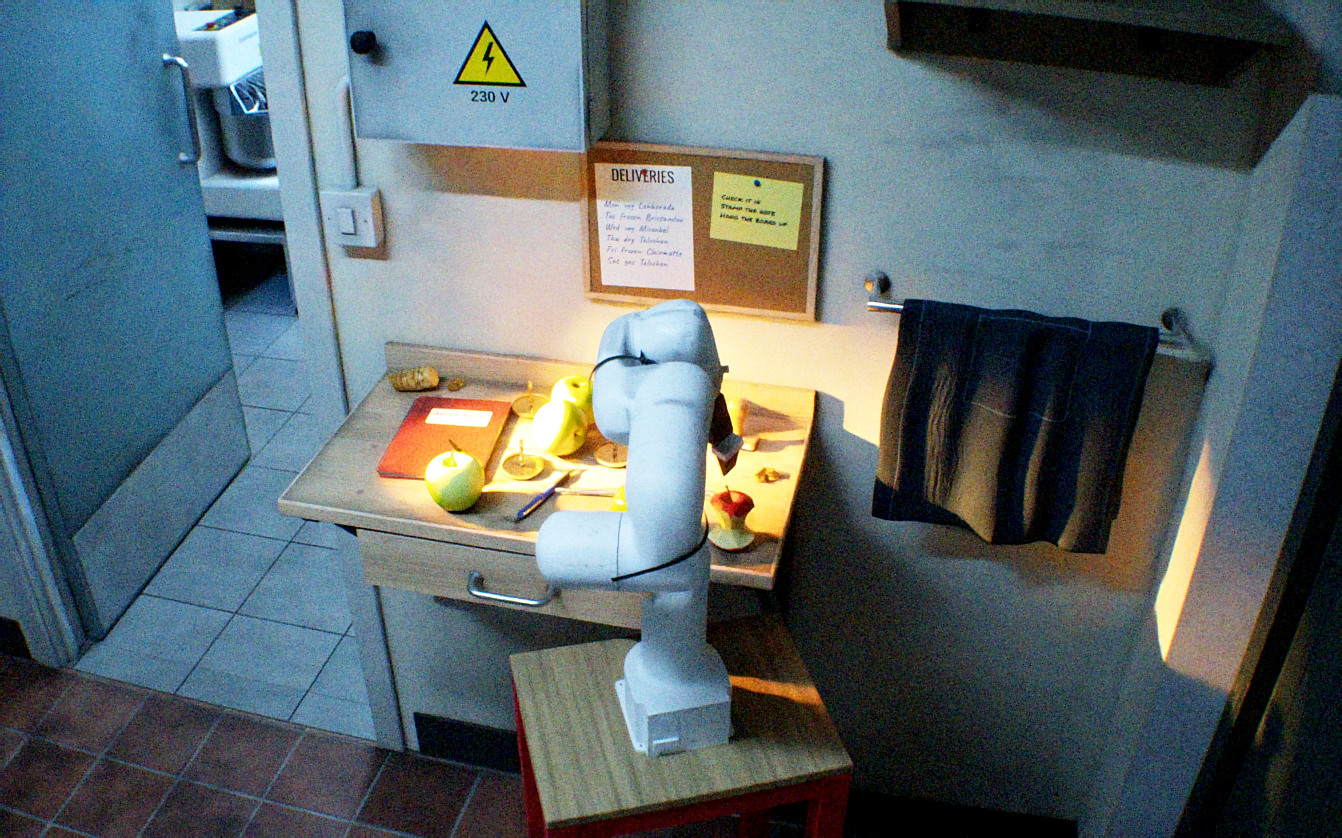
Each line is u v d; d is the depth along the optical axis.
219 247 4.796
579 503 1.678
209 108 4.103
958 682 2.076
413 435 1.806
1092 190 1.575
